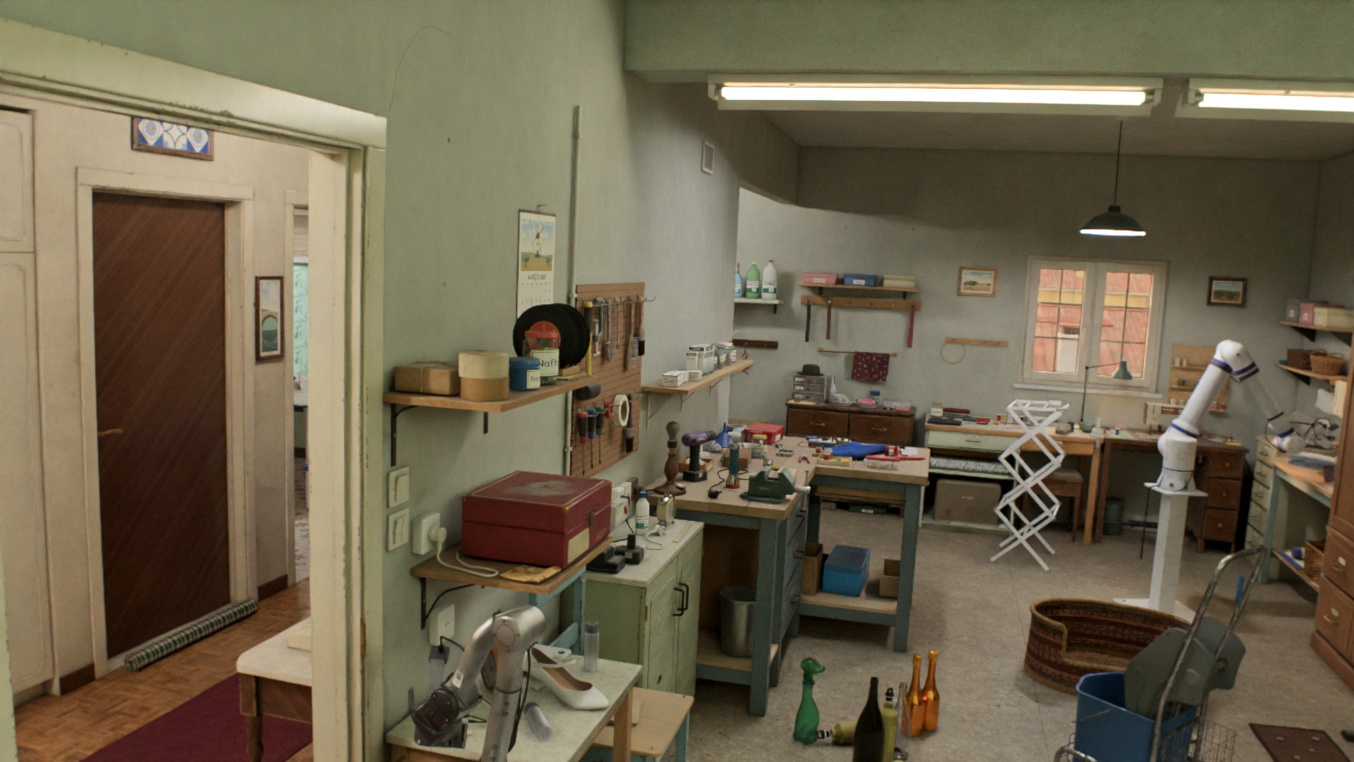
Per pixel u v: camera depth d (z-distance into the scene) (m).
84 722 3.633
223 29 1.573
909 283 7.282
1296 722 4.081
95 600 3.972
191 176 4.346
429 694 1.933
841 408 7.355
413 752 2.225
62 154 3.671
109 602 4.177
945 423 6.971
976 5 3.178
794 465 4.744
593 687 2.417
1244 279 6.864
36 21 1.236
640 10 3.470
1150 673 3.201
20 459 3.613
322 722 2.167
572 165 3.104
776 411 7.878
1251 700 4.299
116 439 4.161
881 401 7.653
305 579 5.394
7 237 3.487
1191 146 6.399
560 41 2.931
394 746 2.225
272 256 4.939
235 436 4.837
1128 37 3.069
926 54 3.236
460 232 2.424
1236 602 3.067
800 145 7.572
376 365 2.082
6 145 3.449
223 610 4.669
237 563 4.920
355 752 2.152
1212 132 5.754
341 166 1.989
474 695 1.780
